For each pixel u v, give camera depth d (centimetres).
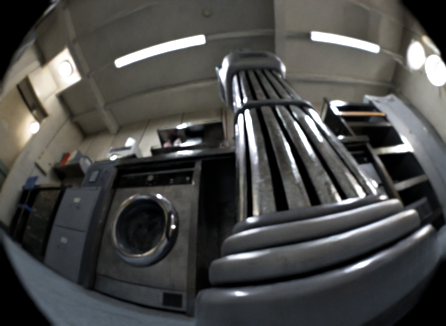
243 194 32.8
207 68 209.4
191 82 217.8
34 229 78.6
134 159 111.5
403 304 7.1
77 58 146.8
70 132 232.0
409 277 9.2
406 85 160.8
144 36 165.6
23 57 89.1
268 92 60.8
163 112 258.5
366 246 15.7
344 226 20.0
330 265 15.7
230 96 96.0
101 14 126.4
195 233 77.2
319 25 156.0
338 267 15.9
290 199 27.5
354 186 27.3
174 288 64.2
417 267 9.4
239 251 22.1
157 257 71.9
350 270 13.2
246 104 54.9
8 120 128.0
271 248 19.4
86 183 123.1
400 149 105.7
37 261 58.1
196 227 79.1
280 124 48.7
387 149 108.2
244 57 83.7
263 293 13.8
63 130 214.0
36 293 13.5
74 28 125.0
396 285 9.5
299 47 183.9
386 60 169.8
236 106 63.2
